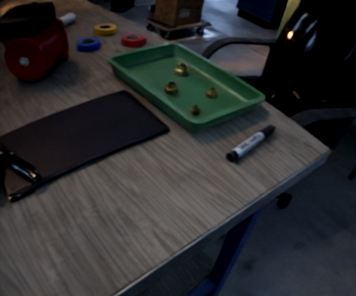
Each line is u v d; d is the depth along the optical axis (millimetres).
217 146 501
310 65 1080
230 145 510
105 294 322
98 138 445
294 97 1211
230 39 1113
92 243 353
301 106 1199
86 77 556
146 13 2957
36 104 481
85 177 407
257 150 517
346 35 919
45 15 431
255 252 1370
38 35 435
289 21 1074
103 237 361
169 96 555
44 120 447
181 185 435
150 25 2532
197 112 530
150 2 3277
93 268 335
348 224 1604
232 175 468
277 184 480
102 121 470
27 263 318
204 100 570
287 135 565
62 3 852
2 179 365
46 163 396
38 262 322
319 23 1000
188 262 1036
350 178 1831
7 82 510
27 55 464
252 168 487
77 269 330
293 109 1214
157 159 455
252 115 580
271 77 1273
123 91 531
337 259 1448
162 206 406
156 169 443
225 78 605
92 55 618
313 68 1072
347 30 904
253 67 2493
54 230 350
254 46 2834
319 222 1563
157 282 970
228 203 434
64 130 442
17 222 344
